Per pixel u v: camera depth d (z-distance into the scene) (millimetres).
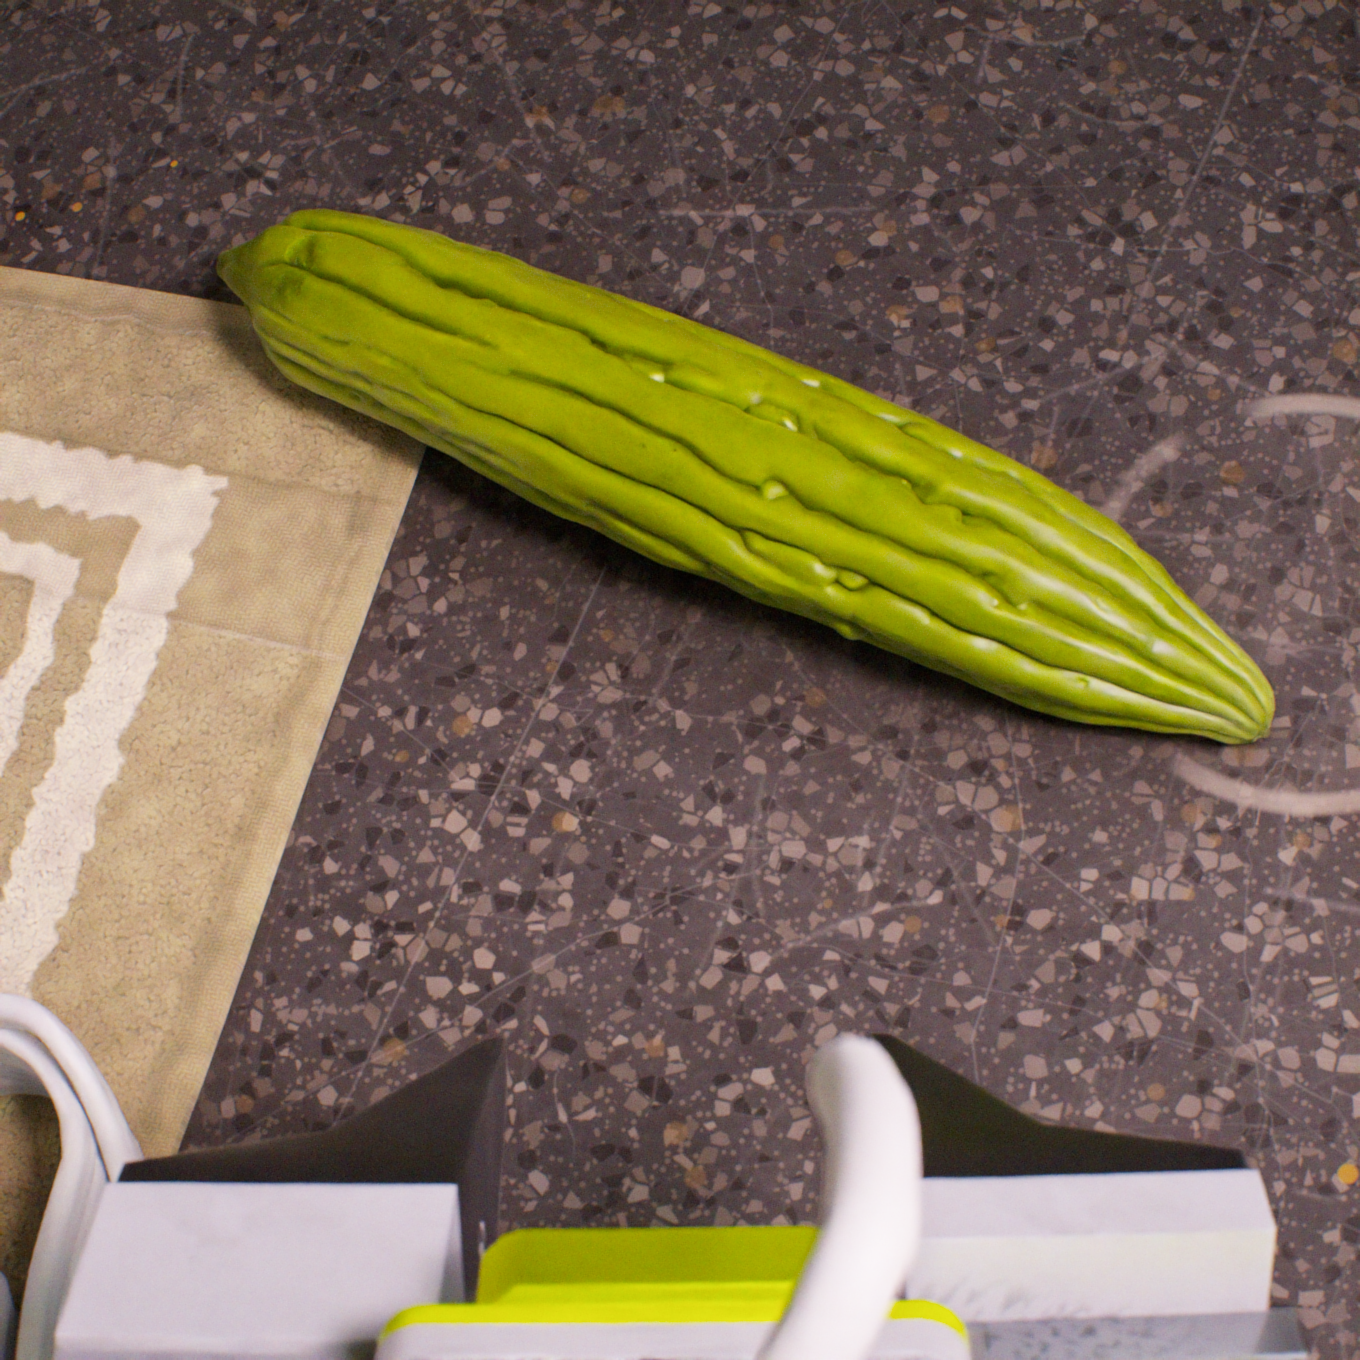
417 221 503
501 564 469
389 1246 277
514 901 442
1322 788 427
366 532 473
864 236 485
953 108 494
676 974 432
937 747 441
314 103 519
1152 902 424
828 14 507
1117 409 462
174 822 456
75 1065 400
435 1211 282
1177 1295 279
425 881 446
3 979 449
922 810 437
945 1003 423
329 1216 282
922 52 500
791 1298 151
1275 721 433
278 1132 432
